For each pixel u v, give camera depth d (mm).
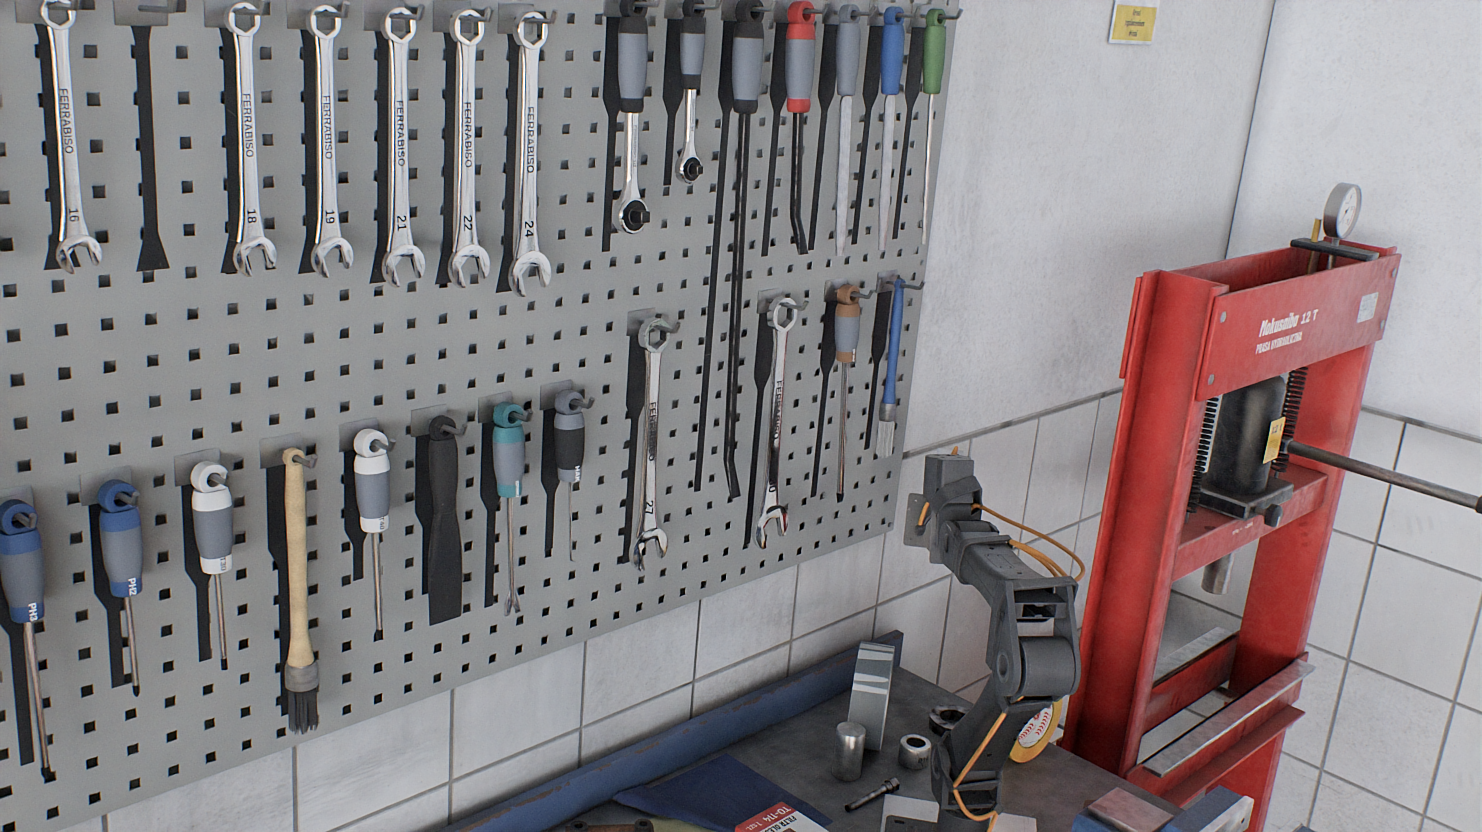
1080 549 2688
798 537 2006
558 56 1477
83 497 1241
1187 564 2150
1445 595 2596
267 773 1490
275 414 1381
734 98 1642
